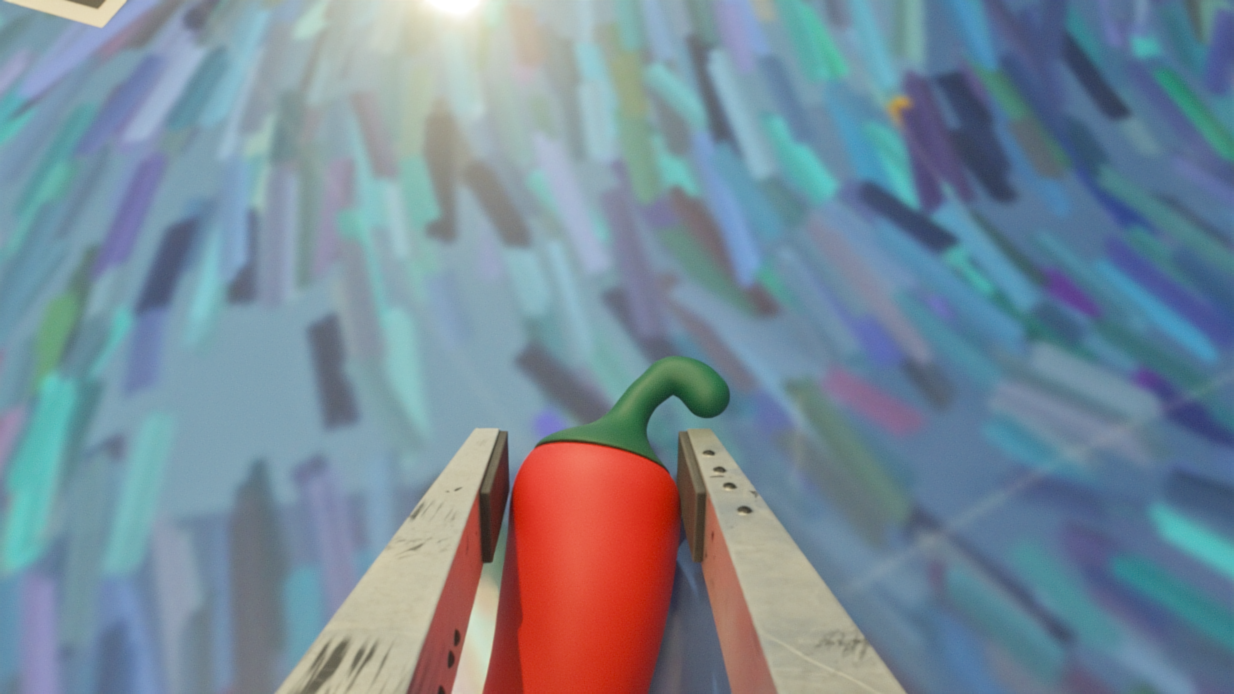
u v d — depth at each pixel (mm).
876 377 206
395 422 202
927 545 187
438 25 262
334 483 195
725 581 124
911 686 174
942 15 263
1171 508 191
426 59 255
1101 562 185
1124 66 253
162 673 176
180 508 192
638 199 231
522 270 221
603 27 261
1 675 176
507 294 217
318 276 220
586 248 224
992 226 226
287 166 237
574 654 146
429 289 218
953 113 244
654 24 261
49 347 211
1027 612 181
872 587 183
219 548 188
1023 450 197
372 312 215
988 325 212
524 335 212
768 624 102
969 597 182
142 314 216
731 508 136
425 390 205
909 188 232
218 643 179
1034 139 240
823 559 186
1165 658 176
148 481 195
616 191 232
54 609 182
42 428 201
